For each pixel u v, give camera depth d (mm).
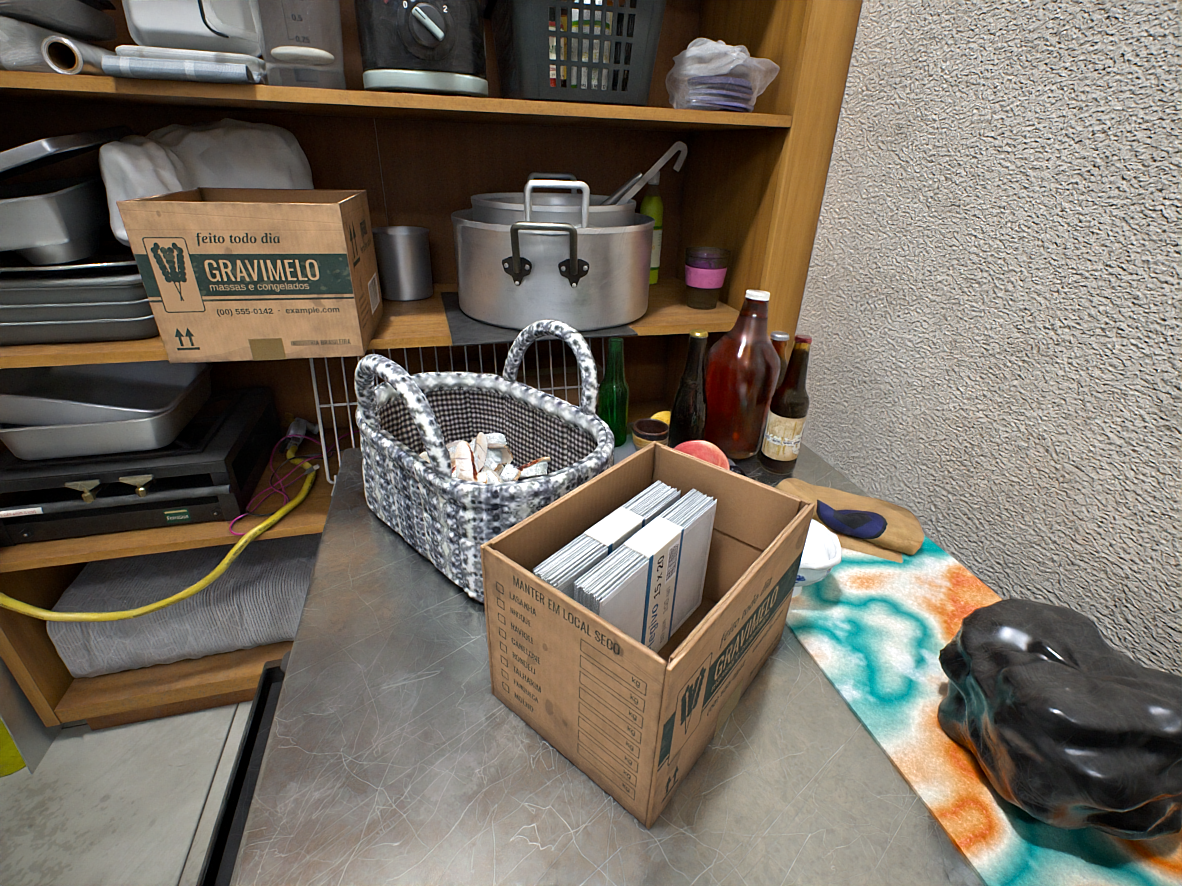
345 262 839
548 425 824
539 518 507
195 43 881
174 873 998
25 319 881
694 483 620
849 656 599
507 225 959
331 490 1234
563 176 1261
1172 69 568
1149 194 596
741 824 448
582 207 965
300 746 495
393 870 412
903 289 923
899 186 911
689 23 1297
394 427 843
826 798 469
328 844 426
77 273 901
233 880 405
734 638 459
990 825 450
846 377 1074
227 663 1269
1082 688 433
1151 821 409
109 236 1190
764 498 567
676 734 416
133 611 1054
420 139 1260
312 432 1457
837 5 940
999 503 794
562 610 417
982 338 796
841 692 559
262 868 411
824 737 518
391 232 1266
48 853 1019
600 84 943
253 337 859
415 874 411
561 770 483
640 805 438
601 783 466
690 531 558
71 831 1052
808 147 1036
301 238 812
